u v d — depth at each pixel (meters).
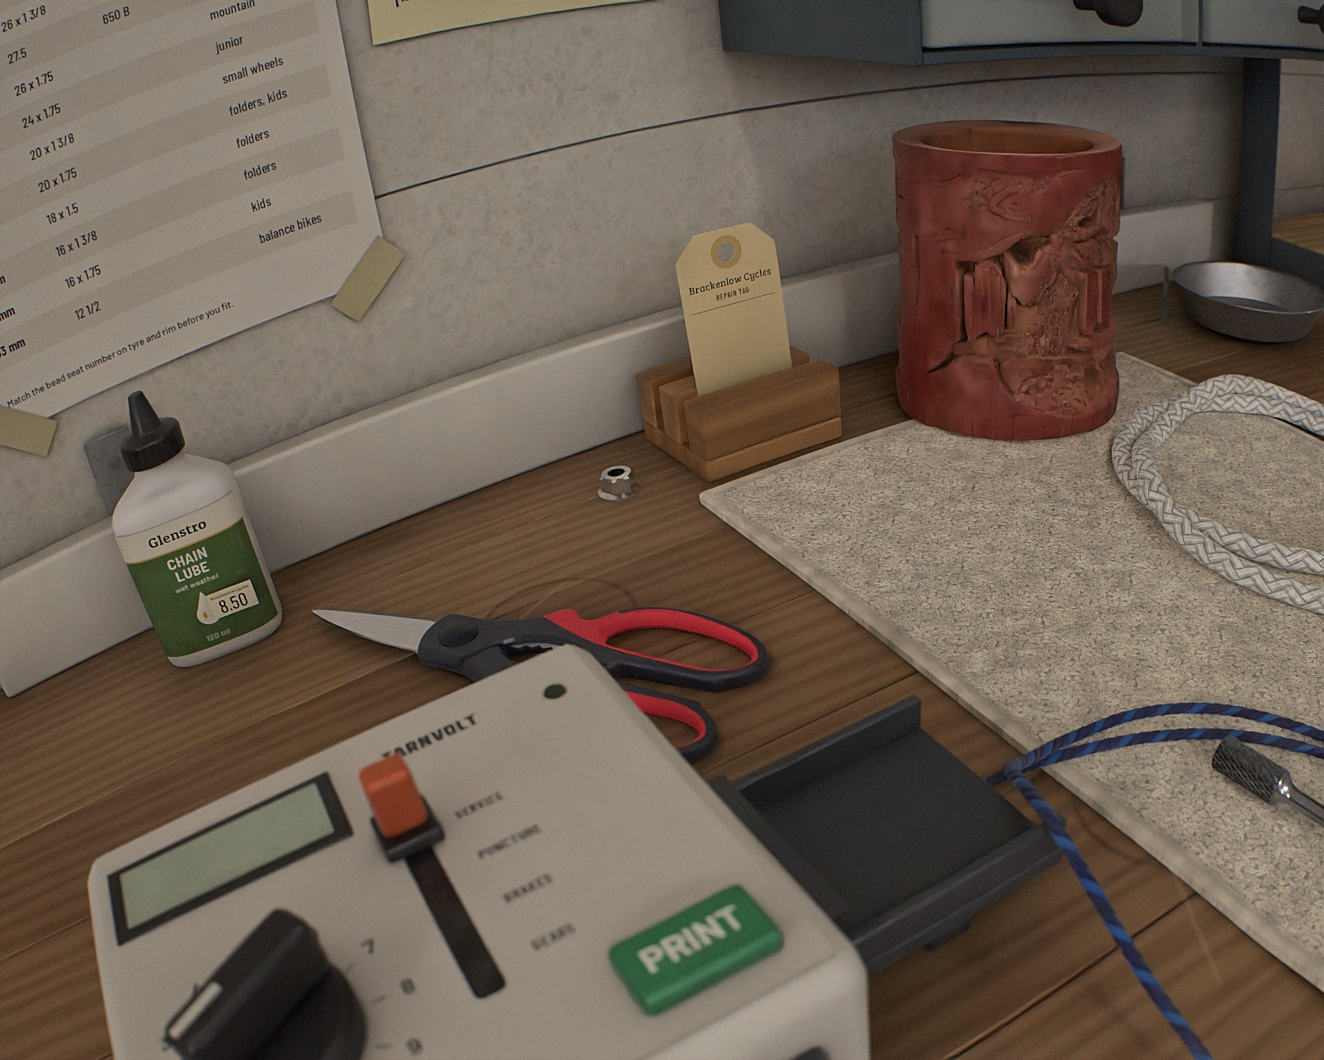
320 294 0.467
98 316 0.407
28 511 0.434
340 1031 0.189
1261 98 0.672
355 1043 0.192
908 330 0.540
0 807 0.393
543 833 0.238
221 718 0.426
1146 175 0.707
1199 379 0.609
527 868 0.230
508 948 0.214
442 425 0.524
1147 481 0.469
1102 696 0.389
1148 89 0.663
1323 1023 0.281
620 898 0.222
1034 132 0.521
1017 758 0.339
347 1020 0.192
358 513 0.523
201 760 0.406
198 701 0.437
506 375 0.528
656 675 0.417
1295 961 0.292
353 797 0.251
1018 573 0.452
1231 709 0.373
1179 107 0.687
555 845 0.235
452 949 0.214
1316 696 0.380
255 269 0.441
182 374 0.449
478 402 0.528
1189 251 0.744
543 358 0.536
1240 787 0.349
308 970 0.193
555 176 0.501
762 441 0.541
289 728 0.417
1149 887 0.326
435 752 0.261
